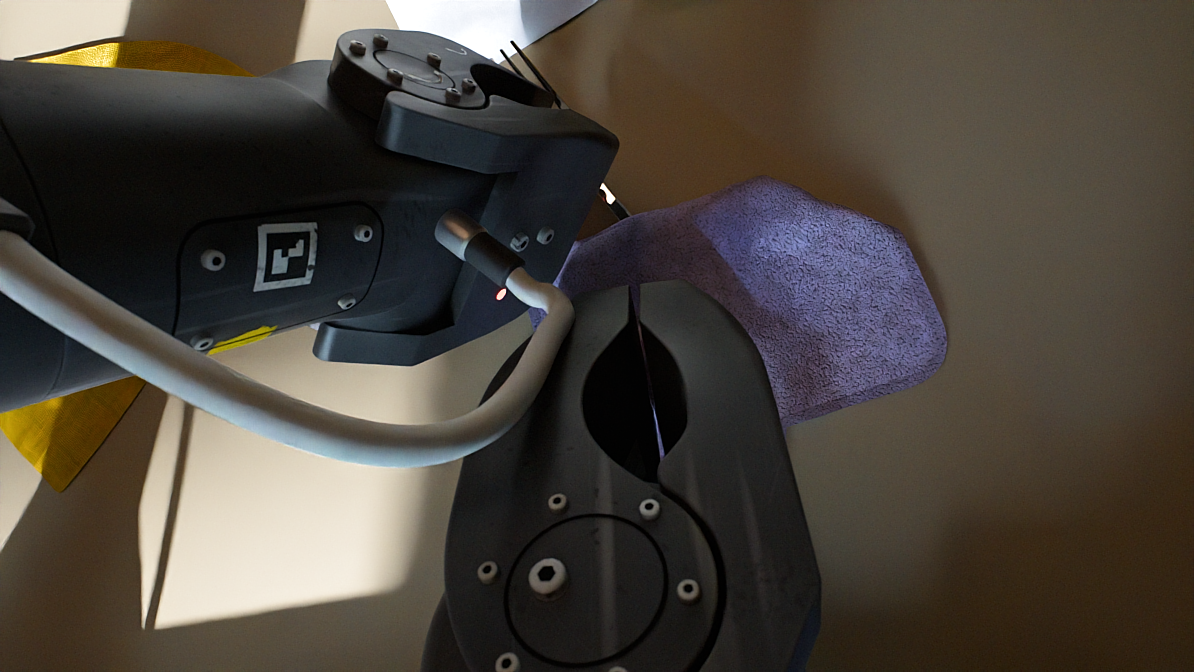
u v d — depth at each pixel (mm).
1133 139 283
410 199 180
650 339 168
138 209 127
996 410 277
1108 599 258
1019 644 261
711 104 326
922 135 302
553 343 153
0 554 370
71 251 119
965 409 279
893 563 275
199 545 345
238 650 331
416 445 111
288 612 328
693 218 292
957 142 298
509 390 133
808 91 317
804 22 323
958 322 286
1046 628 260
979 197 292
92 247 121
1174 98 283
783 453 125
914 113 305
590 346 163
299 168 157
